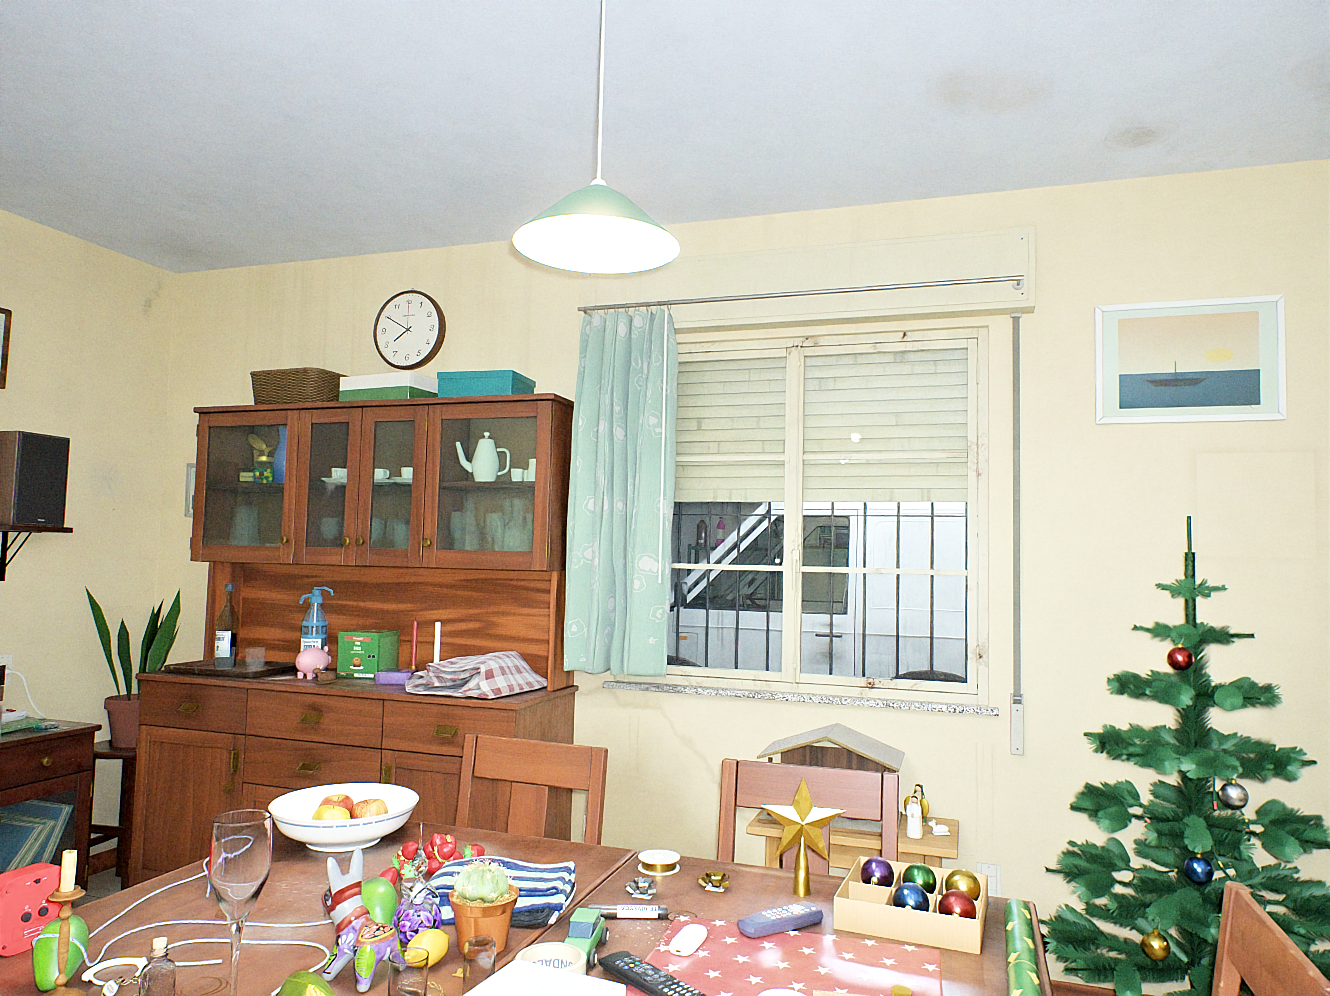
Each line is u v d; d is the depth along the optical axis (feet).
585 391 10.422
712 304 10.464
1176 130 8.400
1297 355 8.868
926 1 6.567
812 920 4.799
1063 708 9.296
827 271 10.069
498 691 9.747
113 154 9.432
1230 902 4.152
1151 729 8.215
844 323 10.231
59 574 11.757
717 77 7.662
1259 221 9.054
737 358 10.749
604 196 5.067
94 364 12.226
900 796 9.732
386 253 12.312
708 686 10.557
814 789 6.386
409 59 7.493
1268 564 8.819
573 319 11.358
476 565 10.466
